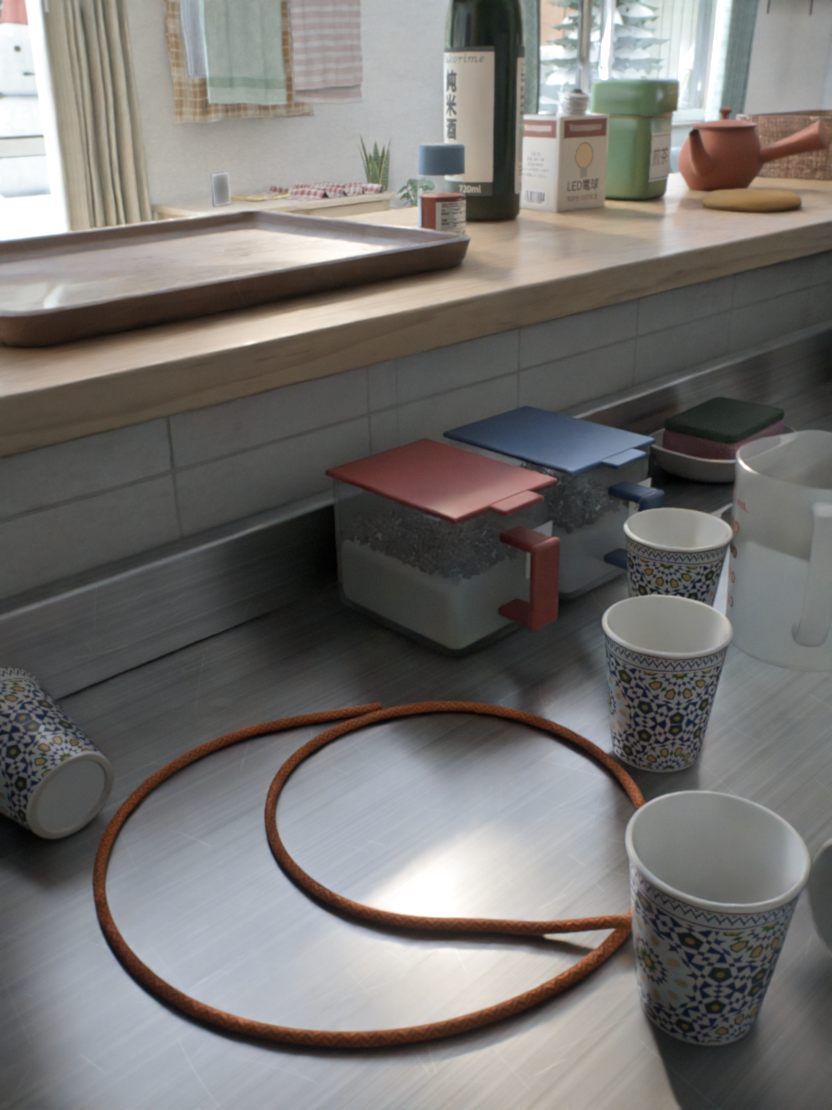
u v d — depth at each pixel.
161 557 0.594
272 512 0.652
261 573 0.645
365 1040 0.363
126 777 0.508
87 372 0.535
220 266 0.781
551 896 0.430
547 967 0.396
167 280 0.731
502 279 0.753
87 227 3.499
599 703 0.560
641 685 0.482
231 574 0.629
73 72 3.348
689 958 0.343
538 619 0.588
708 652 0.469
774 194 1.080
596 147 1.098
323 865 0.449
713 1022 0.356
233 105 3.770
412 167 4.566
